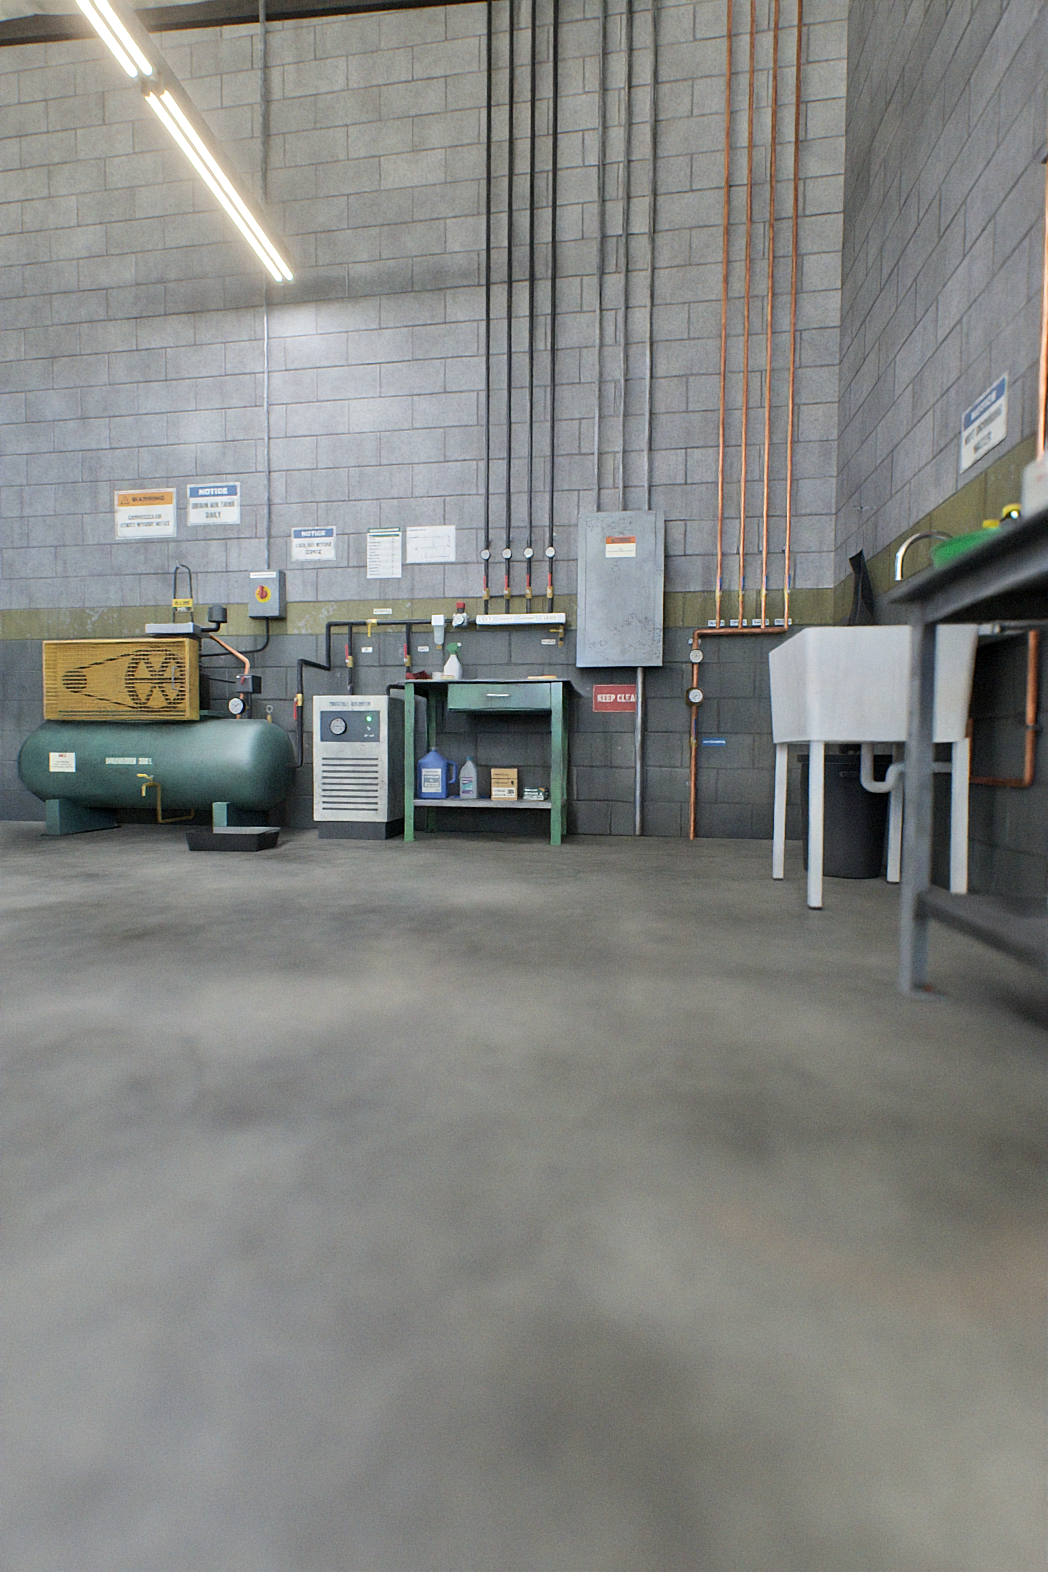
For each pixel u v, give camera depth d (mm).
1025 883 1993
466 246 4048
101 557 4474
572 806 4082
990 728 2191
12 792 4637
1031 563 999
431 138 4055
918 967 1416
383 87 4086
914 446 2787
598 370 3902
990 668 2195
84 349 4435
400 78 4068
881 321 3164
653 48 3793
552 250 3895
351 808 3756
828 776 2676
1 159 4472
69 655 3904
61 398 4471
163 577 4415
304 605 4281
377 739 3718
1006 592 1325
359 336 4164
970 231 2359
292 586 4287
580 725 4056
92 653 3776
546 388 4014
